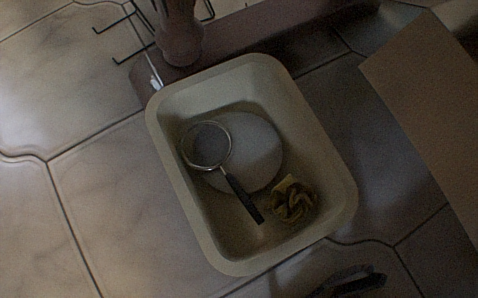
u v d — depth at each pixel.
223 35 0.642
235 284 0.557
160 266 0.563
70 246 0.567
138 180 0.612
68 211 0.588
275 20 0.658
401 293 0.554
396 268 0.569
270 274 0.564
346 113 0.668
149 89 0.619
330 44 0.724
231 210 0.595
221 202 0.599
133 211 0.593
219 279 0.559
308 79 0.691
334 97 0.679
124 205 0.596
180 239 0.580
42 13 0.744
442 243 0.584
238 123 0.632
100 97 0.667
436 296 0.551
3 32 0.726
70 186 0.604
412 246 0.583
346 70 0.702
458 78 0.500
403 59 0.547
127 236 0.578
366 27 0.745
